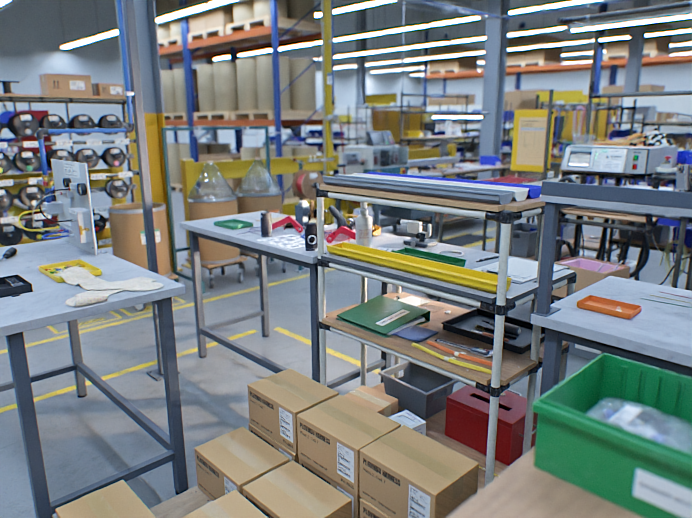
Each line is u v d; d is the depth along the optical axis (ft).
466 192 5.695
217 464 6.167
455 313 7.906
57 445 8.194
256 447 6.485
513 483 2.919
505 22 28.464
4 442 8.279
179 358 11.183
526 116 13.011
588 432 2.762
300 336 12.284
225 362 10.985
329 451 5.838
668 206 4.420
